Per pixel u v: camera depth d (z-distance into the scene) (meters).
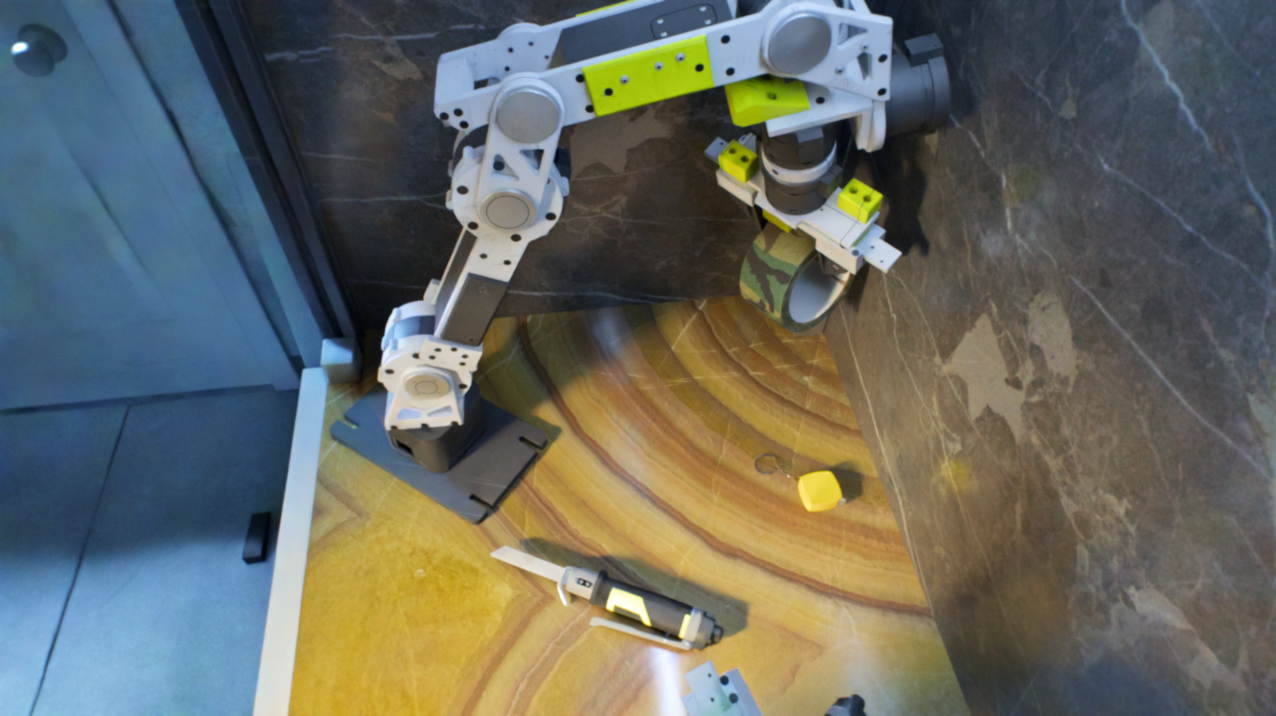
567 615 0.772
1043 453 0.573
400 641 0.755
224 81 0.681
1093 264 0.502
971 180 0.631
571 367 0.962
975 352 0.650
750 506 0.849
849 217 0.681
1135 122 0.456
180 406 1.981
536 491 0.856
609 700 0.724
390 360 0.739
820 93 0.582
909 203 0.738
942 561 0.745
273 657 0.747
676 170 0.870
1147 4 0.440
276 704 0.721
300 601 0.780
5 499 1.816
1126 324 0.479
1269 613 0.402
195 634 1.631
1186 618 0.456
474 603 0.779
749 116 0.575
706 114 0.820
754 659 0.749
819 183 0.647
